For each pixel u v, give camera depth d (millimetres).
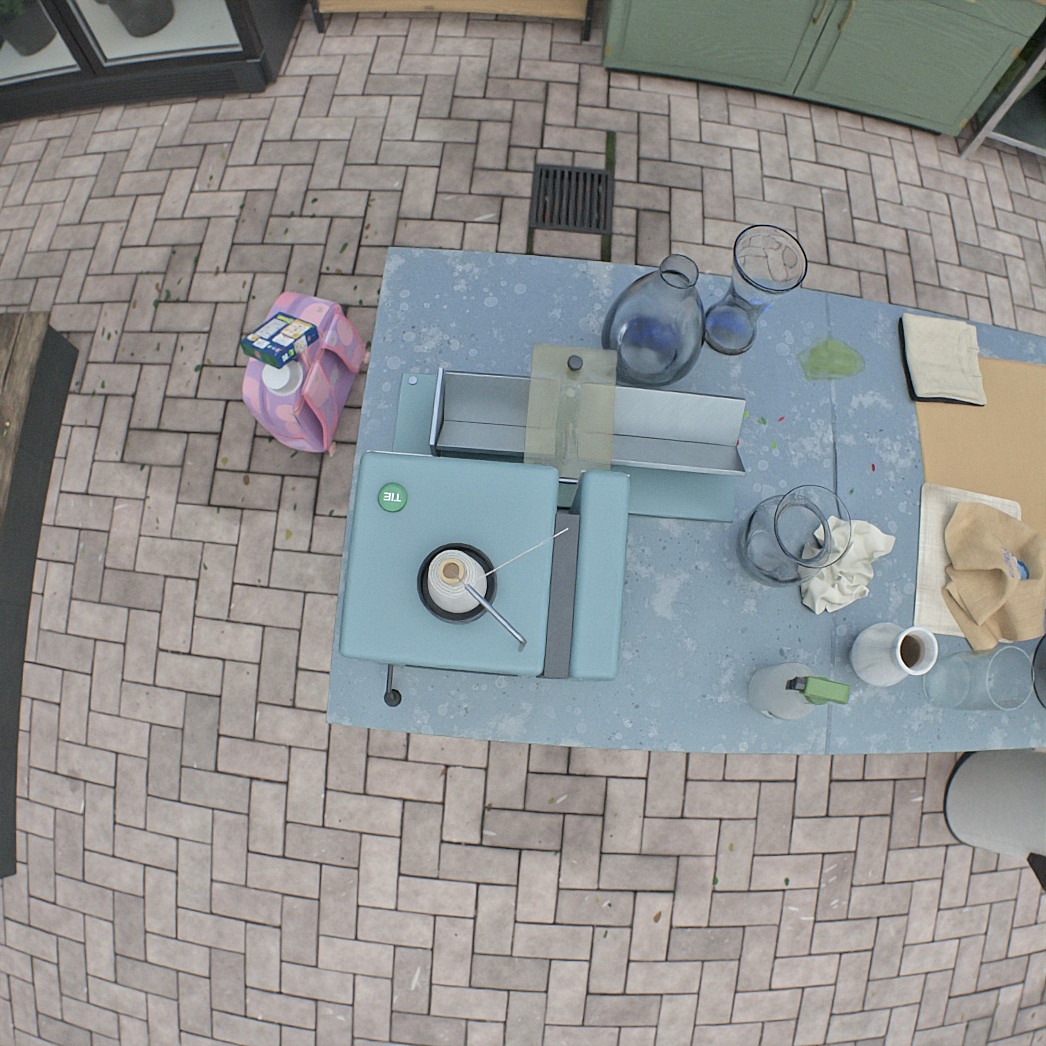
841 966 1914
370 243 2320
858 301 1338
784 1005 1888
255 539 2124
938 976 1902
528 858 1972
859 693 1195
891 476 1271
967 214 2433
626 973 1912
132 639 2054
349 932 1912
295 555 2119
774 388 1296
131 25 2151
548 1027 1868
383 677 1182
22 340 1958
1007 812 1684
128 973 1844
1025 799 1625
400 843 1975
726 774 2031
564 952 1918
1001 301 2364
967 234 2414
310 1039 1834
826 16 1986
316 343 1817
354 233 2326
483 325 1302
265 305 2269
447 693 1180
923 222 2413
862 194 2424
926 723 1186
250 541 2123
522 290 1318
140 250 2305
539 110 2445
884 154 2470
